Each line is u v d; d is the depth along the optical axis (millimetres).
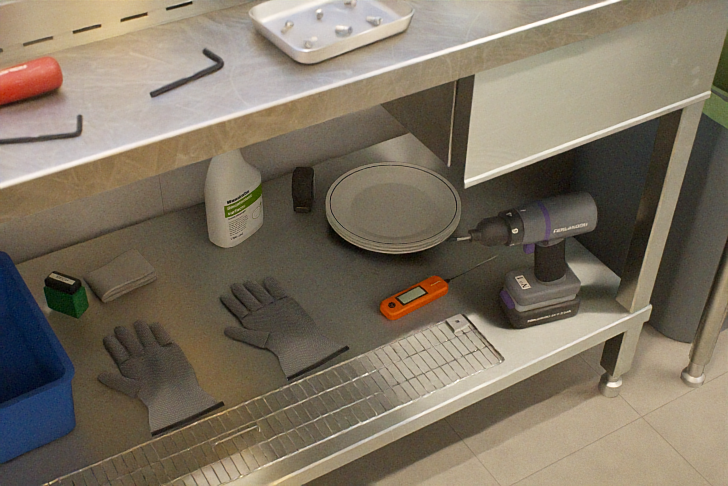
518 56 1113
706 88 1360
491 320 1650
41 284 1691
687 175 1727
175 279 1707
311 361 1566
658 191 1514
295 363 1563
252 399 1510
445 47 1056
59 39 1028
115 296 1661
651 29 1227
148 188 1841
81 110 955
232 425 1477
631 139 1813
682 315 1884
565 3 1134
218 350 1587
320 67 1022
